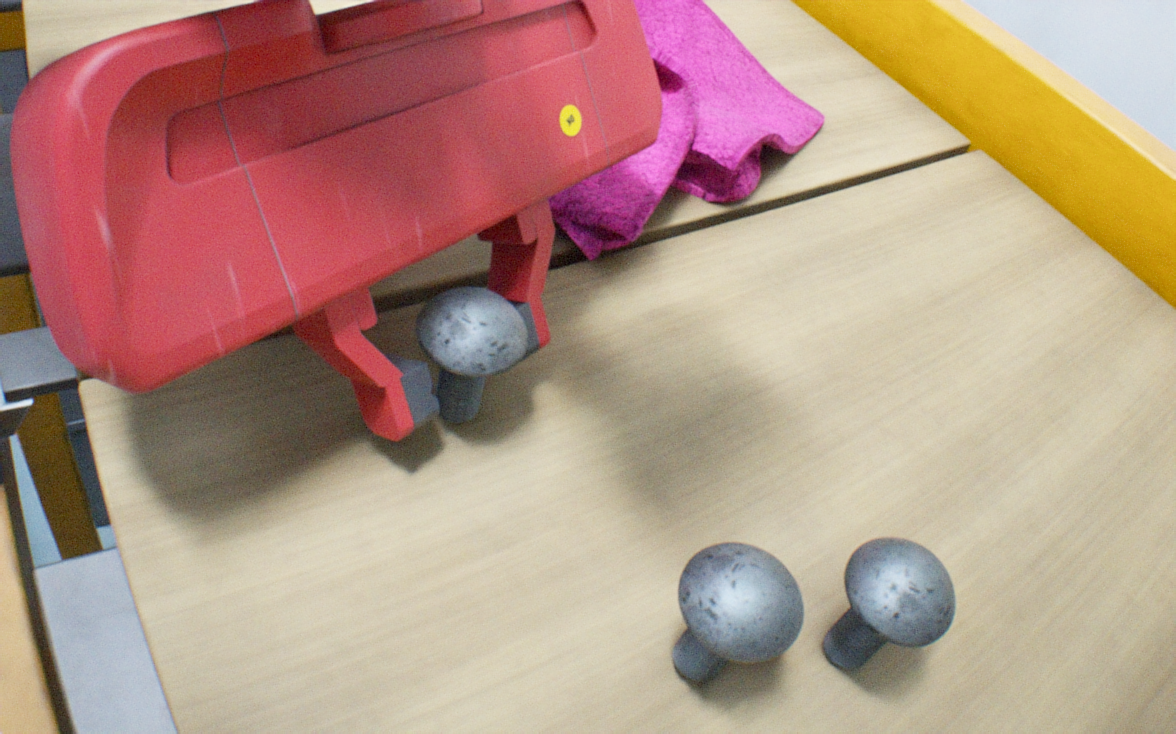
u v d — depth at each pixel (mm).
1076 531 278
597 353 300
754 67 481
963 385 330
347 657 192
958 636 235
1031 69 480
